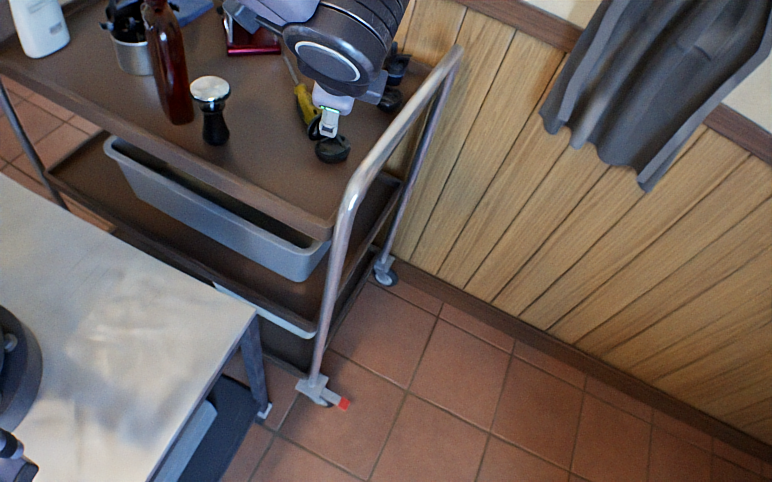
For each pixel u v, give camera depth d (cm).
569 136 89.5
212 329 59.4
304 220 56.7
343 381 129.4
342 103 32.5
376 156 53.2
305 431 118.6
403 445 122.2
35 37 63.3
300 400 123.4
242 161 62.6
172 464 79.6
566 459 129.4
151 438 49.5
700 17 56.9
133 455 47.8
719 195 83.0
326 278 65.9
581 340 138.1
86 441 47.3
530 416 135.5
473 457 124.2
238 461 110.0
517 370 144.3
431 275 146.1
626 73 68.5
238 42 77.1
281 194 60.5
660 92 70.0
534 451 129.0
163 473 78.2
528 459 127.2
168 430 50.5
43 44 65.3
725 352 113.4
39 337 52.7
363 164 52.0
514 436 130.6
